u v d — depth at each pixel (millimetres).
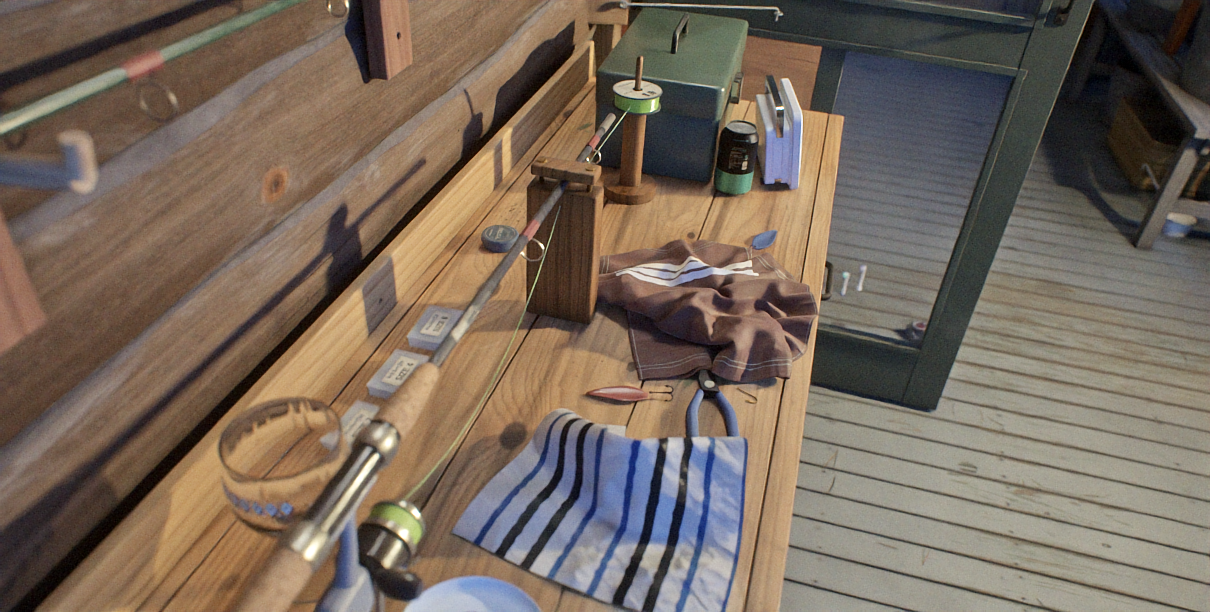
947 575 1726
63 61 537
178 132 658
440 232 1096
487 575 711
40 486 595
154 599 673
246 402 762
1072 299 2602
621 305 1008
